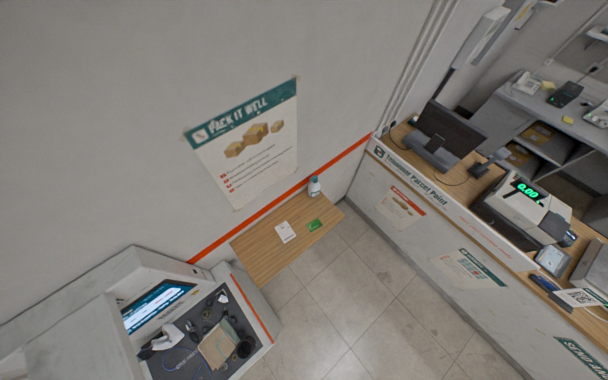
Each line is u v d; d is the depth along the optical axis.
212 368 1.039
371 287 1.951
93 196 0.480
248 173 0.811
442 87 1.638
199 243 0.954
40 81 0.307
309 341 1.756
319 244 2.133
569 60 2.002
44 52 0.291
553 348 1.271
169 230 0.747
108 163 0.450
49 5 0.267
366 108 1.086
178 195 0.653
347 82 0.812
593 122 1.883
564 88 1.901
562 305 1.073
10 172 0.357
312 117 0.826
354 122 1.113
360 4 0.586
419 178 1.306
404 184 1.436
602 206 2.188
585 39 1.871
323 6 0.517
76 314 0.570
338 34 0.611
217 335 1.092
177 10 0.349
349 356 1.711
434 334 1.784
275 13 0.454
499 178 1.341
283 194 1.177
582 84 2.021
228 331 1.105
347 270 2.019
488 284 1.388
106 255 0.635
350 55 0.711
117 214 0.557
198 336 1.104
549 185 2.474
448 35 1.104
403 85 1.180
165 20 0.348
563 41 1.968
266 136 0.724
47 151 0.369
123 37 0.330
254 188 0.920
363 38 0.693
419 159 1.504
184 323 1.131
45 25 0.276
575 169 2.374
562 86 1.957
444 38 1.098
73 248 0.543
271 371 1.663
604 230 2.079
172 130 0.491
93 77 0.340
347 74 0.776
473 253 1.342
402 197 1.571
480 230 1.174
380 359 1.703
